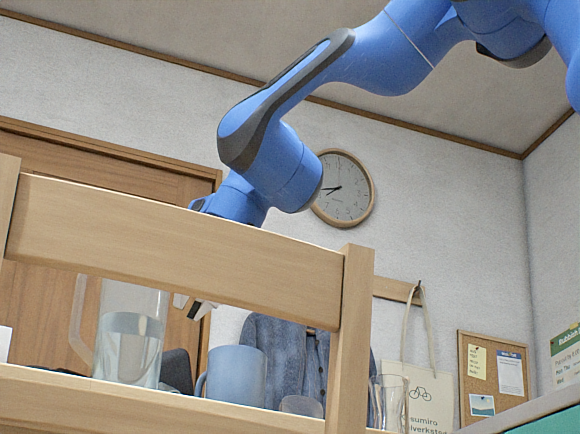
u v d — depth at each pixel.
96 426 0.859
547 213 3.671
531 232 3.756
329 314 0.986
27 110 3.223
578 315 3.363
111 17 3.335
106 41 3.424
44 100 3.259
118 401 0.872
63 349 2.981
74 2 3.279
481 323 3.548
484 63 3.435
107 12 3.314
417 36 1.364
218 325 3.173
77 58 3.366
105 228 0.915
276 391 3.102
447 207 3.696
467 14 1.300
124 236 0.919
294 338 3.170
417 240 3.587
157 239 0.930
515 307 3.631
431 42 1.370
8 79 3.241
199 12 3.287
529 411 0.875
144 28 3.376
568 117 3.646
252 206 1.493
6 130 3.178
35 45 3.327
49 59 3.326
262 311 0.961
